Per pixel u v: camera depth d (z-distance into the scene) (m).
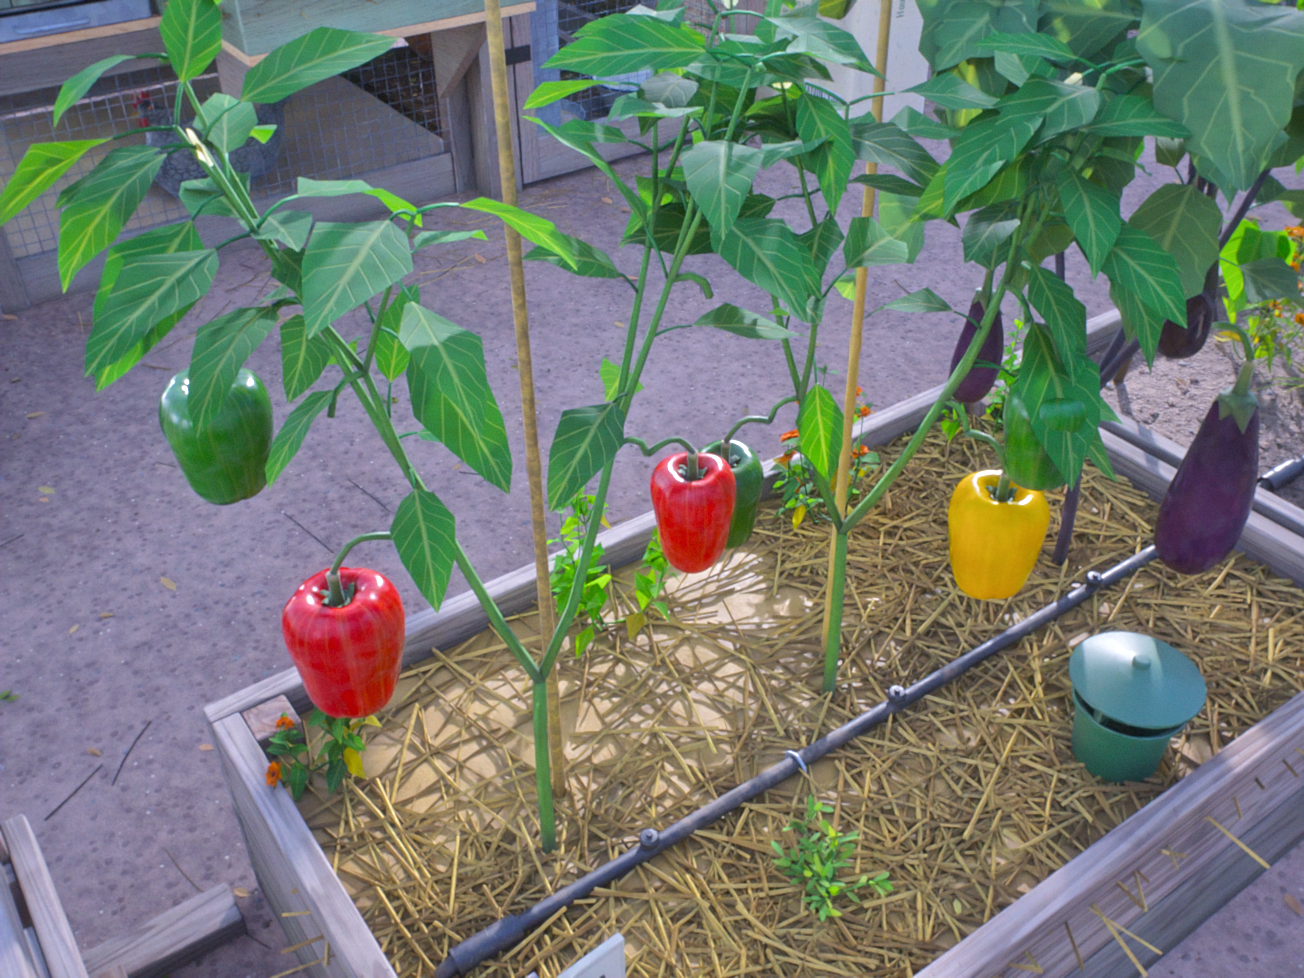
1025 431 0.814
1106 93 0.905
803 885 1.073
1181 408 1.691
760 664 1.302
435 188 2.878
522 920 1.038
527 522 1.893
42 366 2.286
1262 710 1.247
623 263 2.609
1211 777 1.127
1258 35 0.734
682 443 0.931
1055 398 0.805
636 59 0.713
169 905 1.351
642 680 1.277
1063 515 1.383
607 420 0.827
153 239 0.641
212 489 0.772
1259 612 1.367
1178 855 1.098
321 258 0.569
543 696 0.991
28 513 1.924
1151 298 0.742
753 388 2.201
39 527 1.895
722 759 1.200
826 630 1.296
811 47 0.757
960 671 1.278
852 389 1.124
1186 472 1.170
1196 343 1.392
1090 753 1.163
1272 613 1.357
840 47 0.792
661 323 2.397
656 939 1.033
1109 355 1.285
